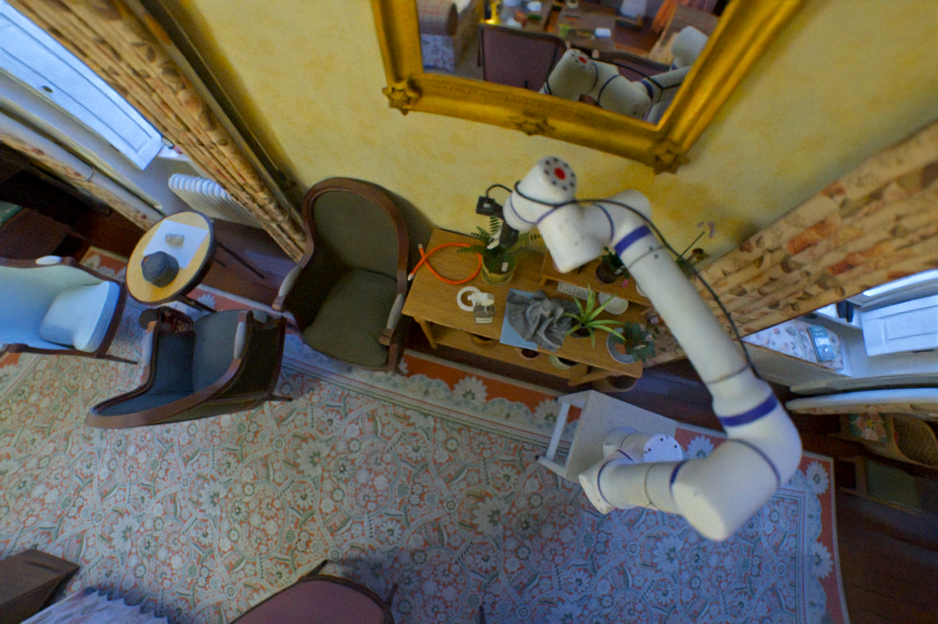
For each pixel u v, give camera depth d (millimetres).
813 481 1664
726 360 508
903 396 1181
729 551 1535
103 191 1583
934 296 1136
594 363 1156
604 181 866
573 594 1475
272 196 1209
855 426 1614
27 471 1536
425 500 1633
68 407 1679
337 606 1018
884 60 394
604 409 1283
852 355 1487
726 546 1546
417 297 1227
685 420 1813
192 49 710
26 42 1103
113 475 1556
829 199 515
